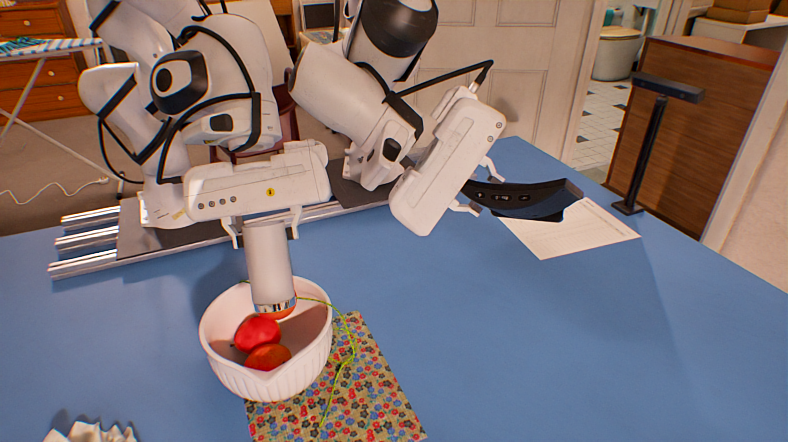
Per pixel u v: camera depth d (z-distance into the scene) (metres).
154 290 1.041
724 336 0.915
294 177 0.654
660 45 1.888
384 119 0.599
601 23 2.084
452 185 0.649
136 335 0.930
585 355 0.879
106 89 0.993
